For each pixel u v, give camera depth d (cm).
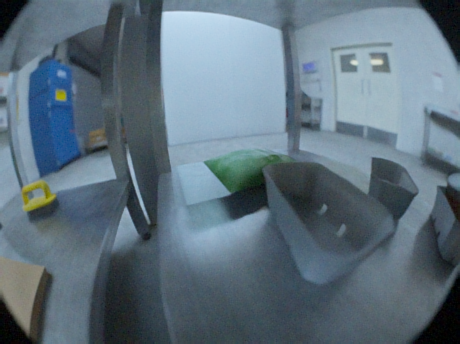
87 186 33.3
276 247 15.7
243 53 183.2
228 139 211.2
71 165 158.1
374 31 92.4
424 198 32.5
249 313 8.7
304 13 27.4
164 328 18.2
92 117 328.6
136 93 37.3
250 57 189.0
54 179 104.2
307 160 43.5
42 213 17.7
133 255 37.5
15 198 49.5
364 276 8.3
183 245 16.9
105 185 33.8
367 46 133.6
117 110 31.6
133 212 40.2
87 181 95.3
